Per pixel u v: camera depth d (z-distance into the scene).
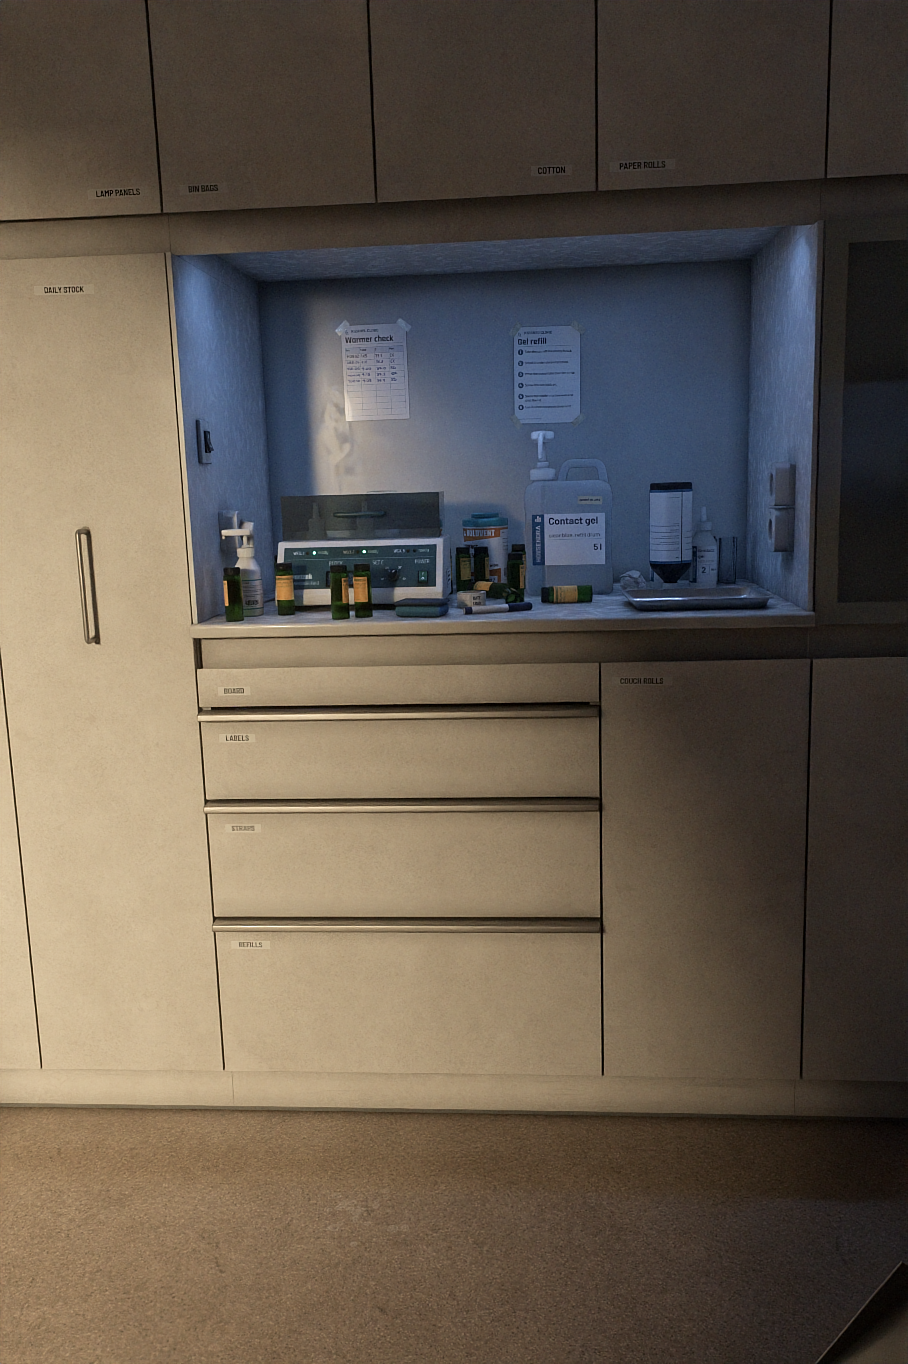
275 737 2.124
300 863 2.165
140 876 2.196
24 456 2.066
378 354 2.588
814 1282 1.789
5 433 2.061
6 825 2.199
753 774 2.064
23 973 2.254
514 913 2.149
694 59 1.859
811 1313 1.724
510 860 2.131
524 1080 2.263
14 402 2.050
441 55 1.888
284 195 1.948
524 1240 1.904
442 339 2.572
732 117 1.870
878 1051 2.140
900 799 2.051
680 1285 1.790
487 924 2.132
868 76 1.843
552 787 2.099
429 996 2.193
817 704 2.032
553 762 2.090
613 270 2.516
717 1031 2.159
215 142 1.941
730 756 2.061
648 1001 2.159
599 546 2.351
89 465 2.059
